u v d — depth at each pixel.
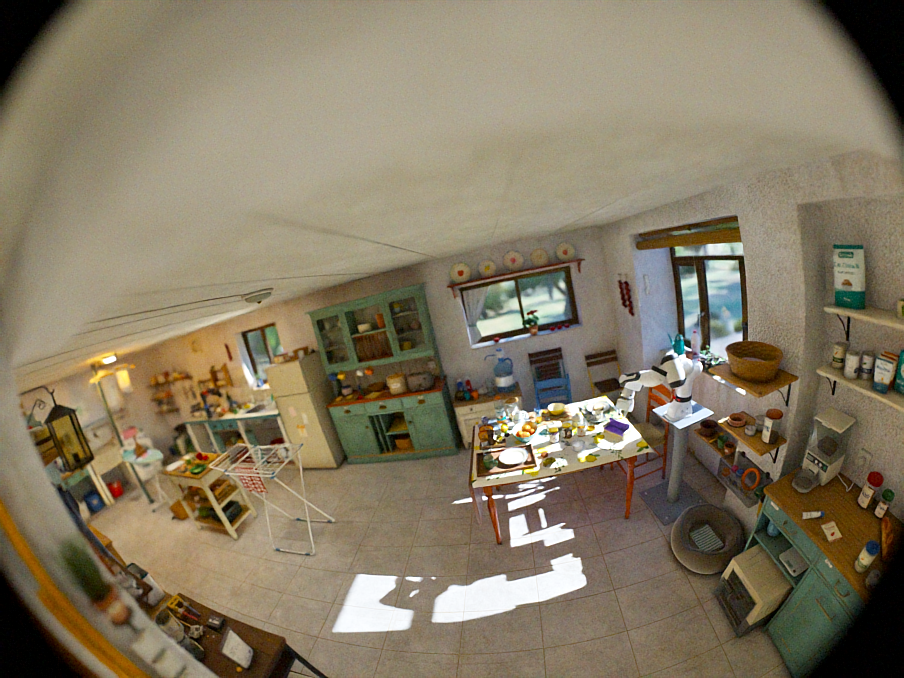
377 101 0.146
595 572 1.579
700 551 1.224
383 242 1.529
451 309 3.809
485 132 0.219
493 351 3.847
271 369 3.599
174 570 1.847
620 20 0.086
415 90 0.143
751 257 1.150
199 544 2.312
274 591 1.798
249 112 0.116
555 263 3.471
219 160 0.147
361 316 3.944
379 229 1.184
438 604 1.642
